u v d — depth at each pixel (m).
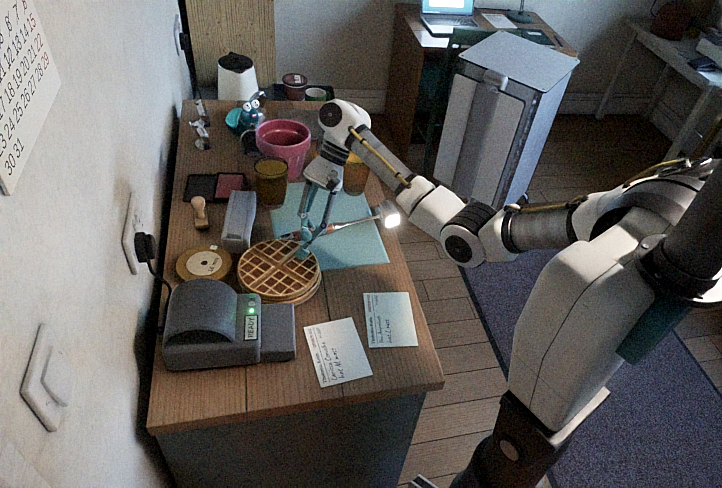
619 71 3.670
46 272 0.579
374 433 1.132
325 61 3.176
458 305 2.366
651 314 0.447
